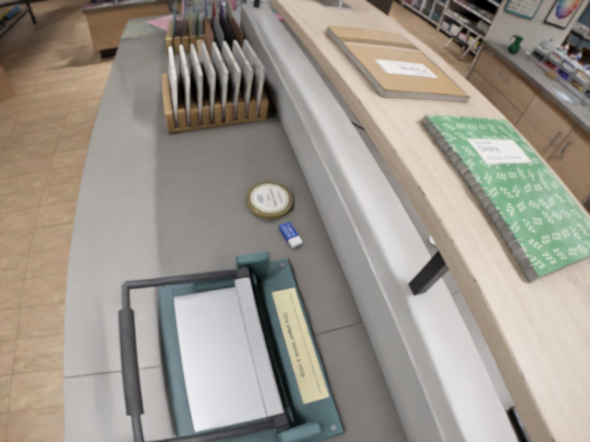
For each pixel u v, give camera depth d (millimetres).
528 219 259
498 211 259
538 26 1909
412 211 758
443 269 421
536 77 1686
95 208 641
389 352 487
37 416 1020
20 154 1872
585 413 167
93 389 432
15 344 1170
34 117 2131
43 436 982
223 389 427
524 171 306
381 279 500
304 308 577
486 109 405
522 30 1919
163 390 455
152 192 688
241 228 663
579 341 201
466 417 378
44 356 1172
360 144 699
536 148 1771
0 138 1947
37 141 1969
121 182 694
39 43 2983
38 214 1609
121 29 2609
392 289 492
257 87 824
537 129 1733
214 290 519
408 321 462
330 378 505
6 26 2730
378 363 529
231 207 692
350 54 419
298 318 549
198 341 464
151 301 542
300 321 546
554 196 290
